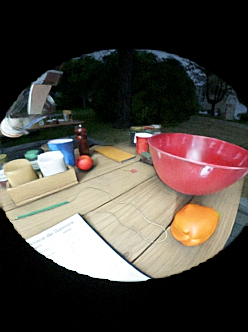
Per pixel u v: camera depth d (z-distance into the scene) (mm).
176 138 431
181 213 193
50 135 3258
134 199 303
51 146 381
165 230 222
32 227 207
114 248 186
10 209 238
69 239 189
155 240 214
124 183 365
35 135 3159
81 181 366
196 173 219
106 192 324
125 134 3226
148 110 3469
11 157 2097
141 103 3511
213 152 394
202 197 315
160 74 3446
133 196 313
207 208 194
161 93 3463
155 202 296
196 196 319
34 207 257
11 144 2543
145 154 480
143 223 239
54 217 238
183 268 152
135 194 321
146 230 224
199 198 311
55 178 300
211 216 175
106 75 4124
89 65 16195
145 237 210
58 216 242
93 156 549
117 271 145
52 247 170
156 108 3457
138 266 160
